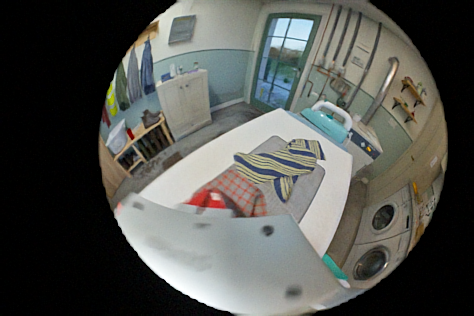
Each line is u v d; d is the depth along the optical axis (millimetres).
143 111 583
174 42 428
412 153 535
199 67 1046
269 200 213
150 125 675
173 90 731
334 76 1003
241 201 189
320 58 924
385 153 1003
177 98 837
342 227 871
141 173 626
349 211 1035
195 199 65
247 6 575
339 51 795
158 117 755
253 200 191
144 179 614
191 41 620
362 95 939
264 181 236
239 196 195
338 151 393
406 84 350
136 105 468
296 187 249
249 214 175
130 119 440
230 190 201
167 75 640
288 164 284
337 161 351
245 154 272
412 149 551
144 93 468
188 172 201
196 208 53
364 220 849
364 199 1191
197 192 171
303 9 541
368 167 1041
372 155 723
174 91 750
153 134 771
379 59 500
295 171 274
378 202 829
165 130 915
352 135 793
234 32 961
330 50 856
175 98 813
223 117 1759
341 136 438
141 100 519
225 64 1361
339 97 1164
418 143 433
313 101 1433
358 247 551
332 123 453
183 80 762
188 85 859
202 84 1017
